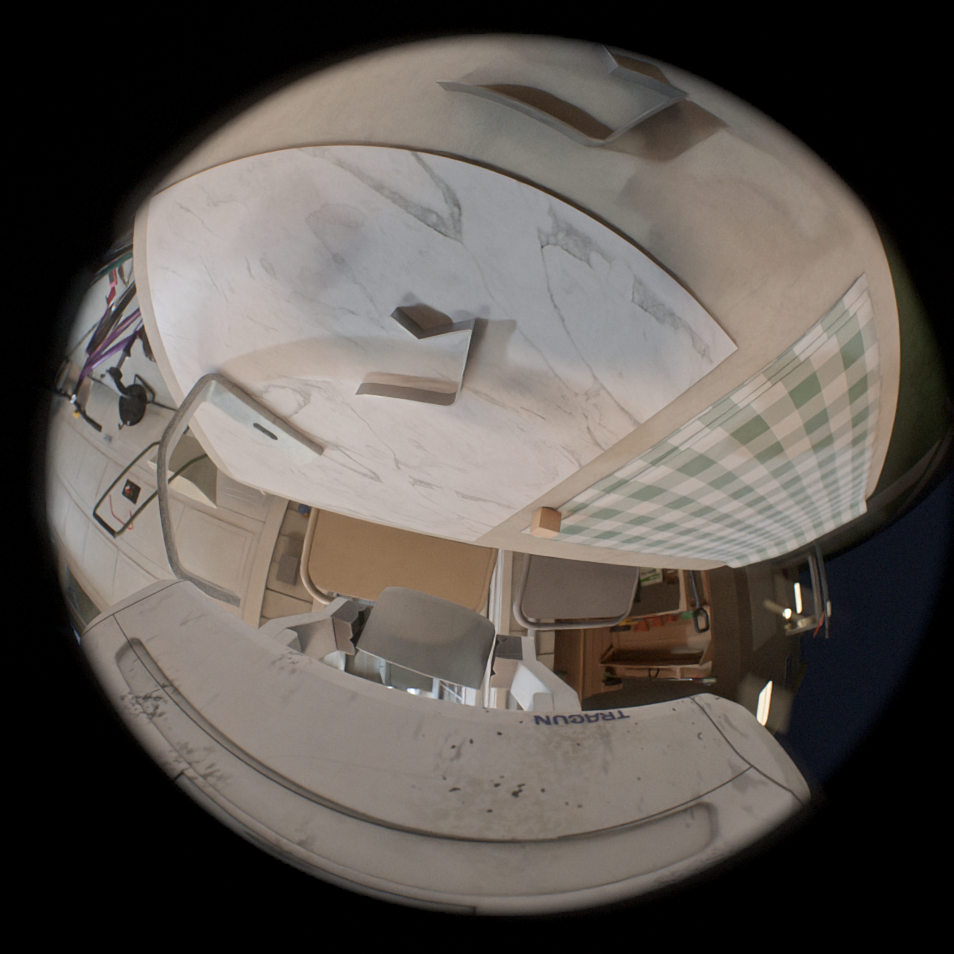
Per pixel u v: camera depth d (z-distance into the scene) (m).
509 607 1.516
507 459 0.222
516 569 1.670
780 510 0.299
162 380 0.808
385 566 0.573
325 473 0.257
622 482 0.246
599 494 0.269
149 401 0.885
